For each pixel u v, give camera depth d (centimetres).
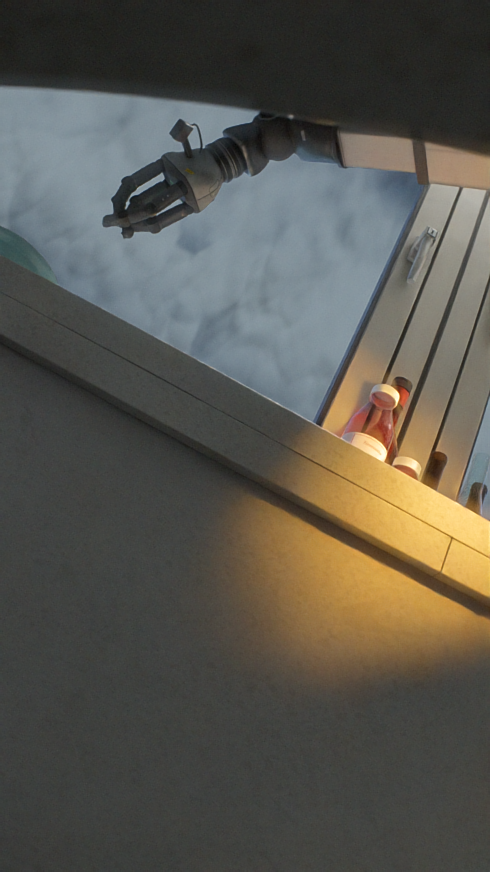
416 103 8.4
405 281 133.0
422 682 69.7
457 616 73.5
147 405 71.7
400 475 75.9
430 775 66.0
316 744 64.7
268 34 7.4
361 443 100.0
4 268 73.6
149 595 66.5
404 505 74.7
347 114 8.6
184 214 95.8
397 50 7.7
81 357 71.9
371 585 72.4
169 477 71.5
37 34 7.1
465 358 130.2
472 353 130.4
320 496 72.6
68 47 7.3
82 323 73.4
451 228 142.3
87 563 66.2
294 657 67.6
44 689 60.6
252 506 72.6
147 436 72.6
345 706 66.8
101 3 6.8
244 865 58.5
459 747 67.8
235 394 74.7
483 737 68.8
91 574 65.8
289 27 7.3
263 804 61.2
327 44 7.6
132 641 64.4
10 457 68.1
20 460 68.3
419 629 71.8
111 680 62.5
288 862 59.5
